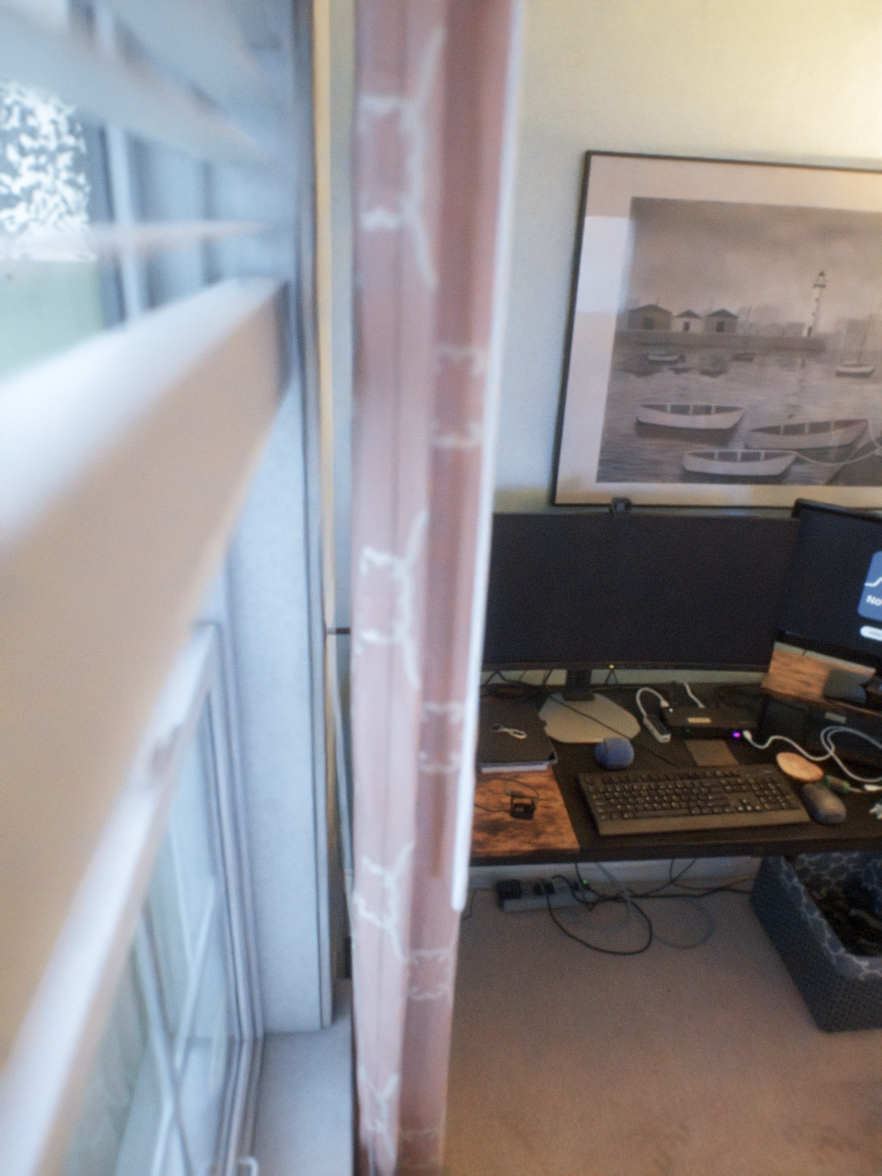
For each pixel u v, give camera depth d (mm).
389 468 668
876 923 2280
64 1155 394
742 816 1633
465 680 799
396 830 805
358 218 646
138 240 228
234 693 899
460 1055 1949
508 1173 1705
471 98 587
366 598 719
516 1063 1936
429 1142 1103
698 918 2373
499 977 2159
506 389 1835
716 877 2527
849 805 1700
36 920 154
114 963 481
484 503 666
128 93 265
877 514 1731
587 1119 1818
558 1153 1747
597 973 2183
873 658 1829
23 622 149
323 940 1097
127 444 217
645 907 2404
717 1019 2066
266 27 583
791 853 1634
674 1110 1844
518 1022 2038
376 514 683
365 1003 930
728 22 1568
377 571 709
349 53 1534
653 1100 1864
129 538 219
